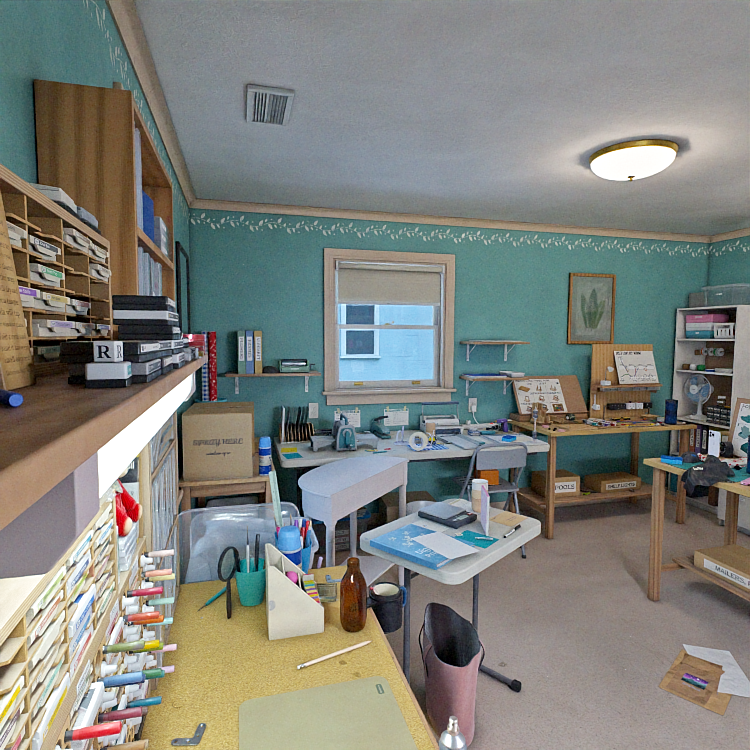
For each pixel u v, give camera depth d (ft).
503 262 13.478
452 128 7.363
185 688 3.389
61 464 0.704
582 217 12.808
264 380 12.063
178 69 5.765
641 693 6.912
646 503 14.813
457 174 9.456
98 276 2.472
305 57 5.502
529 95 6.342
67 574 1.829
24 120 2.629
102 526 2.338
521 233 13.553
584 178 9.654
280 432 11.418
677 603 9.255
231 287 11.707
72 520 0.816
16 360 1.348
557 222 13.384
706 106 6.619
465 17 4.797
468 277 13.245
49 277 1.813
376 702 3.264
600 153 8.177
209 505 10.898
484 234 13.273
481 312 13.418
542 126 7.276
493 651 7.816
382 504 12.398
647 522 13.294
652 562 9.307
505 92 6.268
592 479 13.707
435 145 8.023
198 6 4.657
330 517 7.579
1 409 0.980
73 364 1.471
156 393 1.509
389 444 11.340
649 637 8.203
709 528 12.899
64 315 2.010
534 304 13.816
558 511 14.095
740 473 8.302
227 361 11.807
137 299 2.118
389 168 9.137
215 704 3.243
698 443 14.556
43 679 1.643
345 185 10.186
